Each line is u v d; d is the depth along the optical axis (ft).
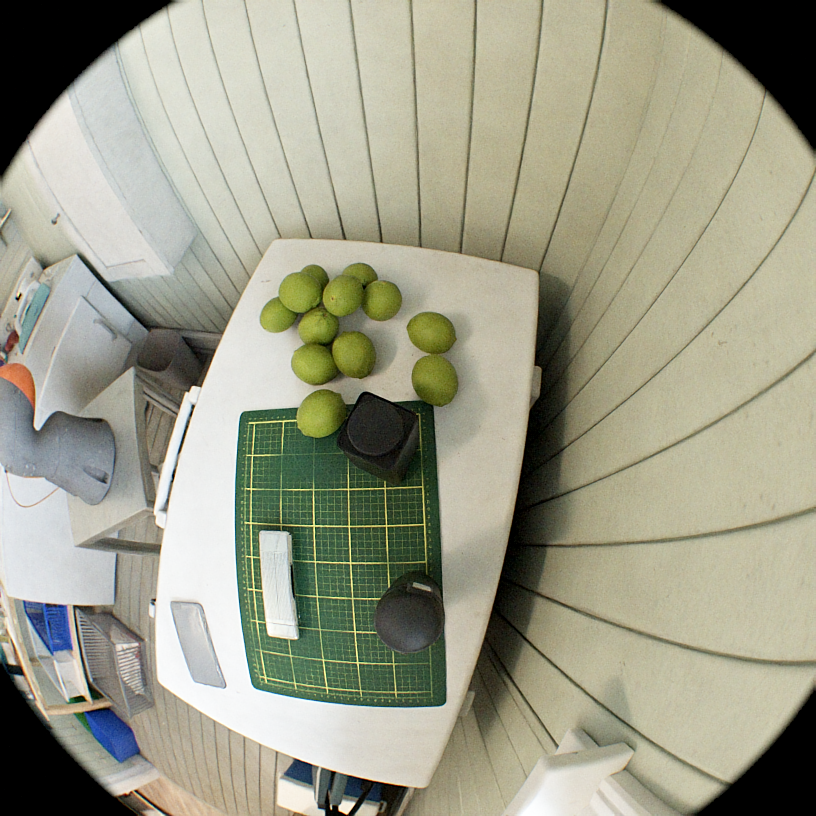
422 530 1.571
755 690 0.179
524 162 1.543
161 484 1.693
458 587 1.498
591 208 1.688
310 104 1.321
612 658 0.837
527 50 0.798
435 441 1.690
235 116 1.333
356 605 1.471
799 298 0.305
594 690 0.832
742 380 0.571
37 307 1.969
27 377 1.166
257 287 2.025
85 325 2.912
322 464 1.671
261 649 1.389
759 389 0.500
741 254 0.518
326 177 1.917
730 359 0.628
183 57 0.636
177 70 0.735
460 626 1.439
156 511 1.645
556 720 0.952
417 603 0.922
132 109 0.875
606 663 0.856
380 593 1.488
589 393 1.807
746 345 0.551
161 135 1.303
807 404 0.309
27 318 1.833
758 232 0.409
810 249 0.208
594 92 0.913
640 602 0.831
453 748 2.125
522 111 1.205
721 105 0.274
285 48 0.862
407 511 1.598
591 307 1.924
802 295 0.290
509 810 0.419
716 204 0.582
